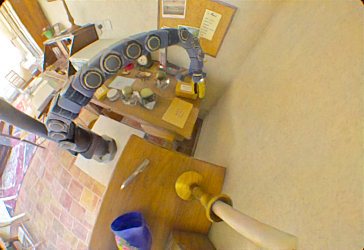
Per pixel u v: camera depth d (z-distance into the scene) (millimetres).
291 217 69
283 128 165
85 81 126
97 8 279
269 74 248
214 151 549
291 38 134
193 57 303
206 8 281
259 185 175
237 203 211
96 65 126
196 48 260
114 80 507
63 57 519
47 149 688
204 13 307
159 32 166
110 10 314
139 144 312
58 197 510
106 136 437
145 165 287
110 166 415
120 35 504
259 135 246
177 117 464
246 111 358
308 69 101
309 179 73
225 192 289
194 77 361
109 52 126
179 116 468
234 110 474
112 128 505
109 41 464
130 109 440
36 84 348
